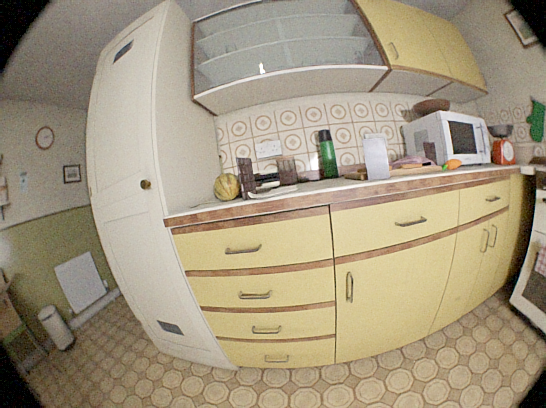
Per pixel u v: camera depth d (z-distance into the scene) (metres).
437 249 0.432
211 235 0.489
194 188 0.702
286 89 0.790
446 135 0.497
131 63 0.419
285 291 0.502
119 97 0.455
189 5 0.547
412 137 0.749
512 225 0.355
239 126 0.968
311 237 0.462
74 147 0.953
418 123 0.660
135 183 0.508
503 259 0.393
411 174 0.457
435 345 0.483
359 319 0.505
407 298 0.475
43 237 0.559
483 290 0.438
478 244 0.407
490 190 0.360
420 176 0.382
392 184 0.393
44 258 0.528
